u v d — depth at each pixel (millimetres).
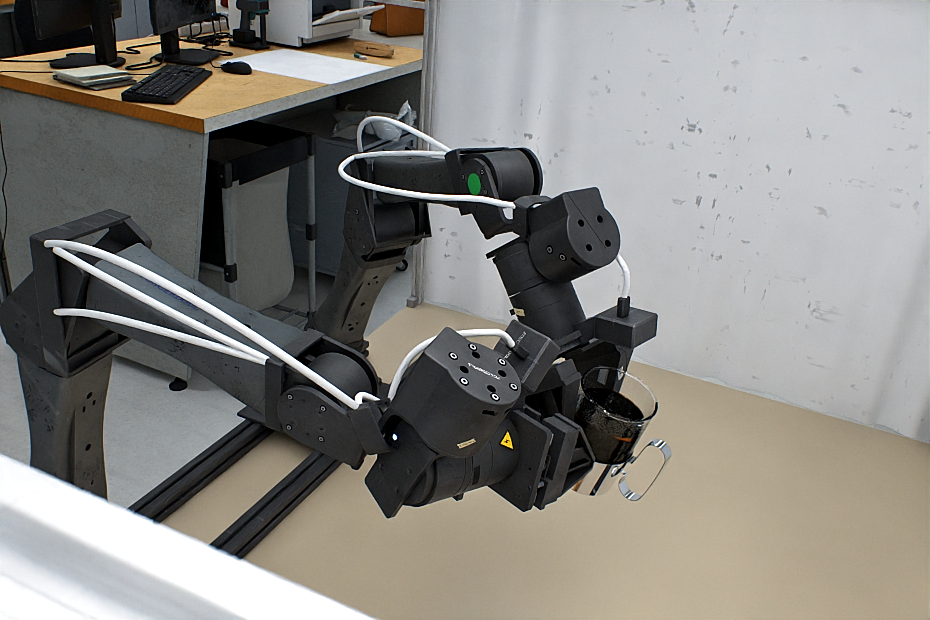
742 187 1370
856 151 1277
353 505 1148
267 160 2653
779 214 1362
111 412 2707
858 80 1242
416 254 1660
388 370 1468
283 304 3465
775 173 1338
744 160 1351
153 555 84
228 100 2556
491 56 1467
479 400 563
